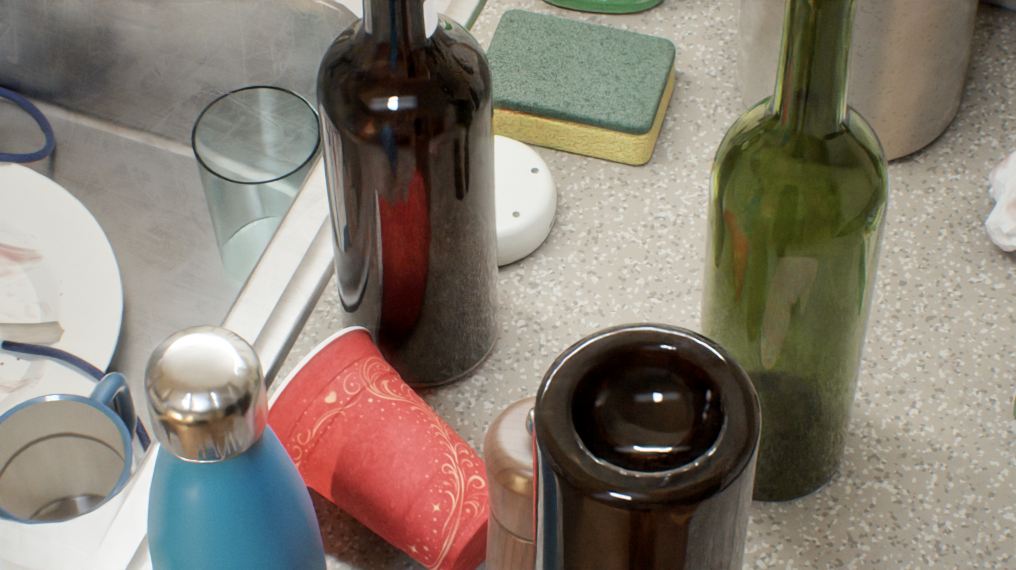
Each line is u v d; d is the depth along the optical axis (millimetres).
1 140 1514
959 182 1285
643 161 1292
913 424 1193
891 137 1273
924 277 1247
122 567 1149
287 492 947
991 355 1217
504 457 988
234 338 901
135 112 1502
